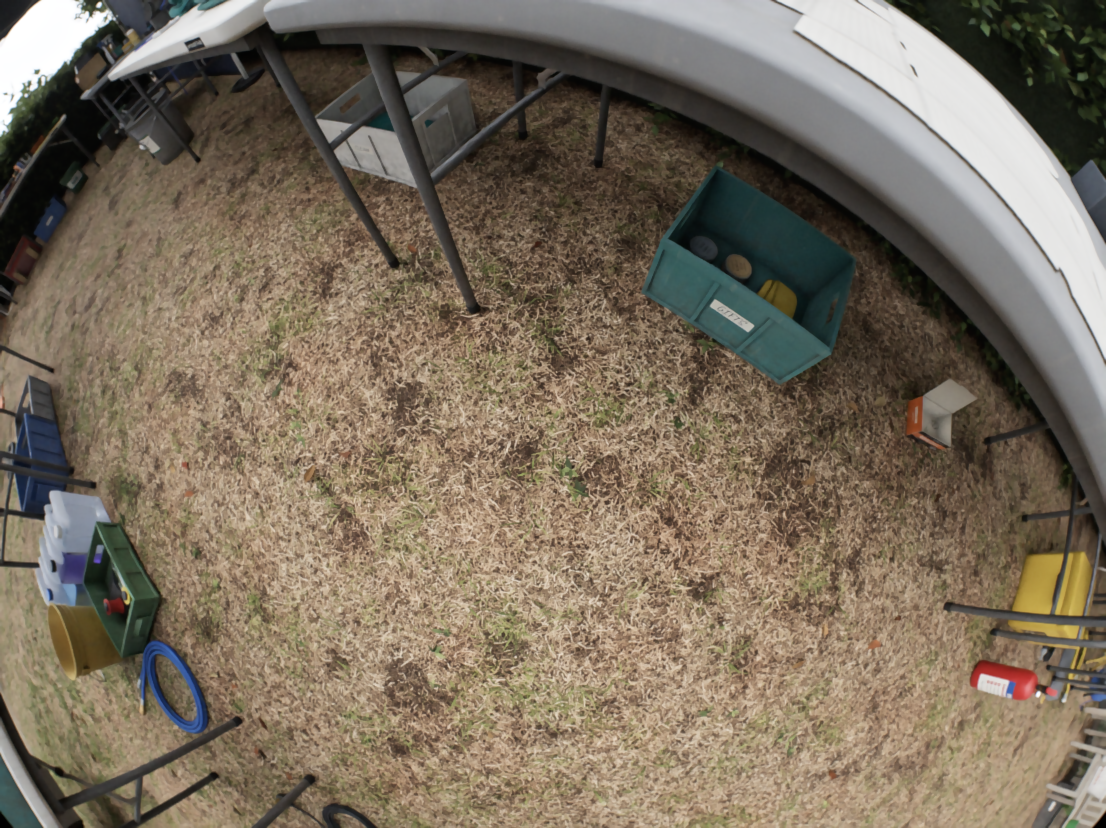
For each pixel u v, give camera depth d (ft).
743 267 2.848
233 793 1.586
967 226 0.318
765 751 1.931
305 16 0.569
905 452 2.570
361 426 2.686
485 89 3.790
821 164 0.517
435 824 1.763
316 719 2.026
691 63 0.419
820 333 2.302
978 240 0.316
